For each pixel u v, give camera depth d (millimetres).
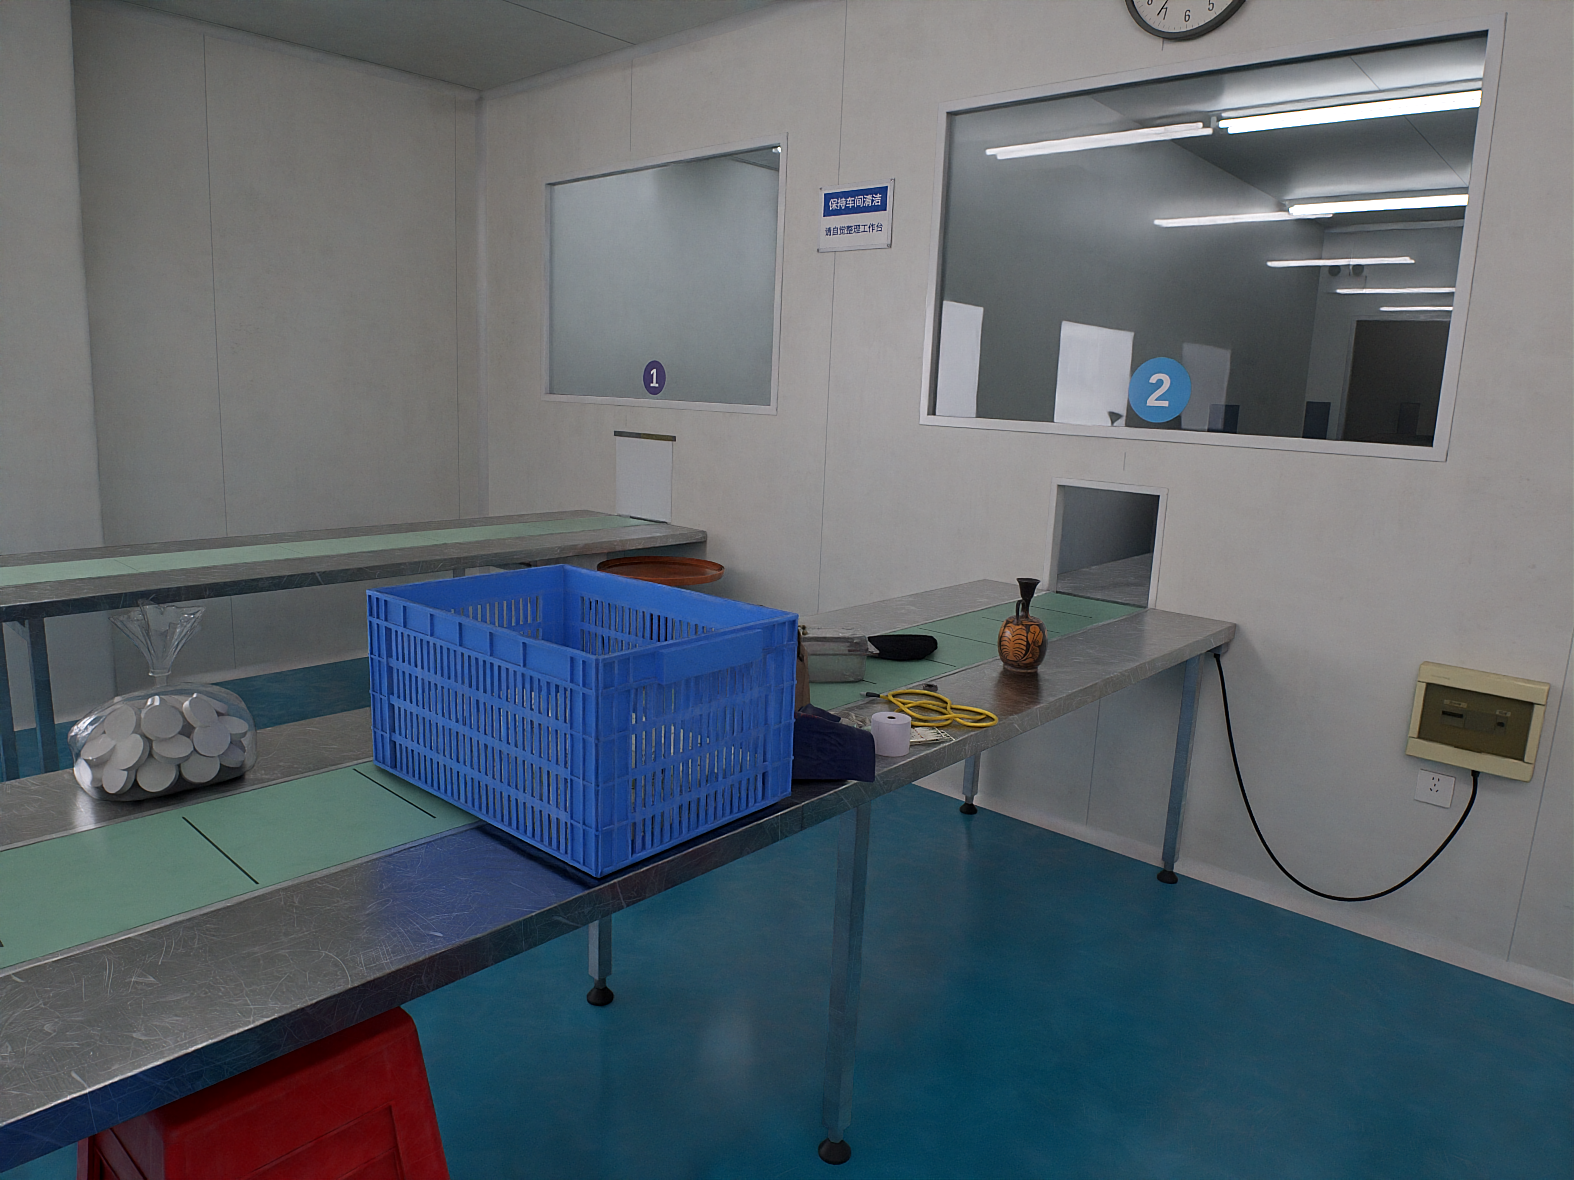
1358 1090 2060
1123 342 5286
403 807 1423
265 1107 1025
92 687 3975
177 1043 897
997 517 3345
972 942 2599
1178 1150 1881
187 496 4302
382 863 1256
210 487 4366
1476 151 2351
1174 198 5488
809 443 3846
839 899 1745
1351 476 2626
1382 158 5432
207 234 4195
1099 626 2750
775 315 3878
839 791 1561
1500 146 2323
